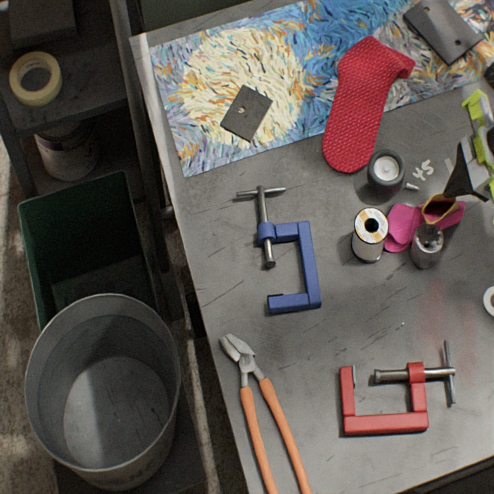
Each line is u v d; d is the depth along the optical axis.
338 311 1.311
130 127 2.346
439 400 1.253
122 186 2.055
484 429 1.235
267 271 1.339
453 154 1.423
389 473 1.211
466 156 1.234
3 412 2.149
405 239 1.350
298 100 1.467
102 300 1.575
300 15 1.543
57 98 1.943
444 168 1.413
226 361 1.280
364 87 1.468
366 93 1.464
